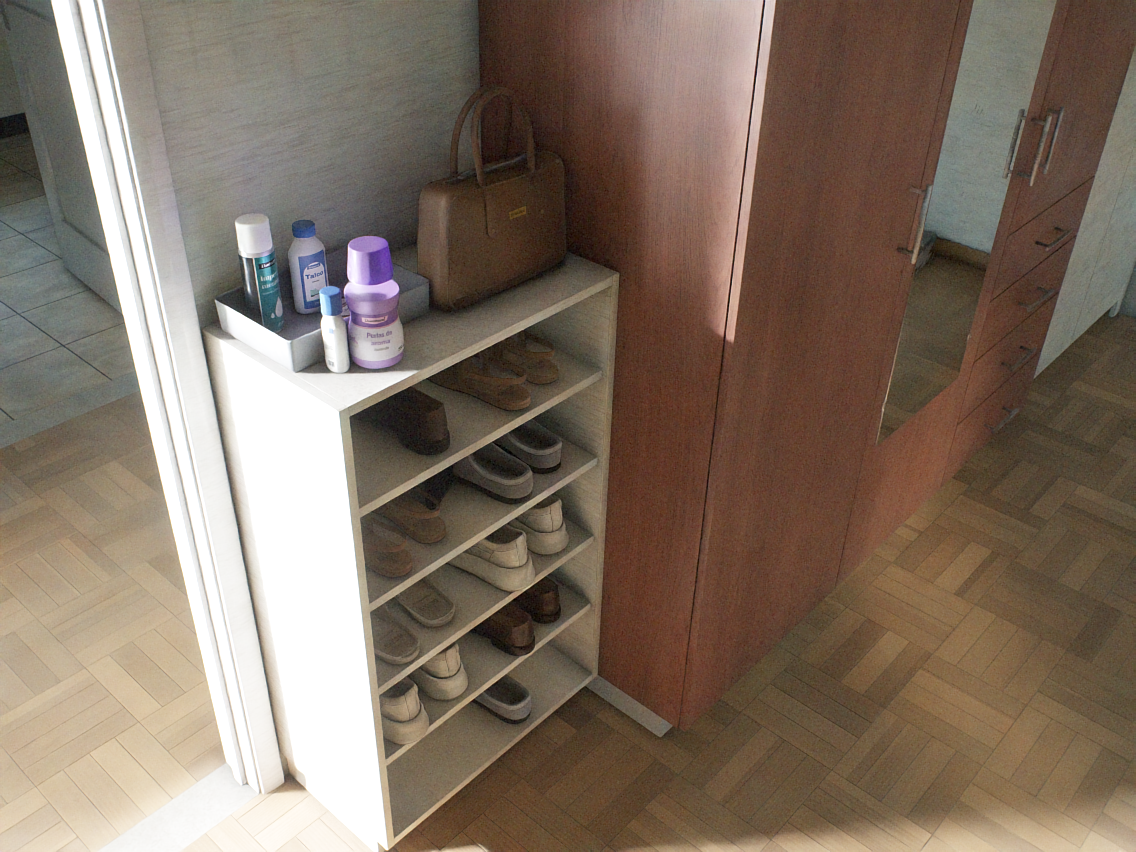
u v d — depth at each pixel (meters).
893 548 3.046
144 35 1.485
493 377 1.917
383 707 2.045
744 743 2.472
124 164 1.558
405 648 1.983
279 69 1.677
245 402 1.753
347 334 1.686
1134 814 2.338
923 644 2.742
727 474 2.029
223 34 1.585
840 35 1.707
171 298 1.679
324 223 1.860
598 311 2.004
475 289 1.801
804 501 2.378
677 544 2.149
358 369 1.659
